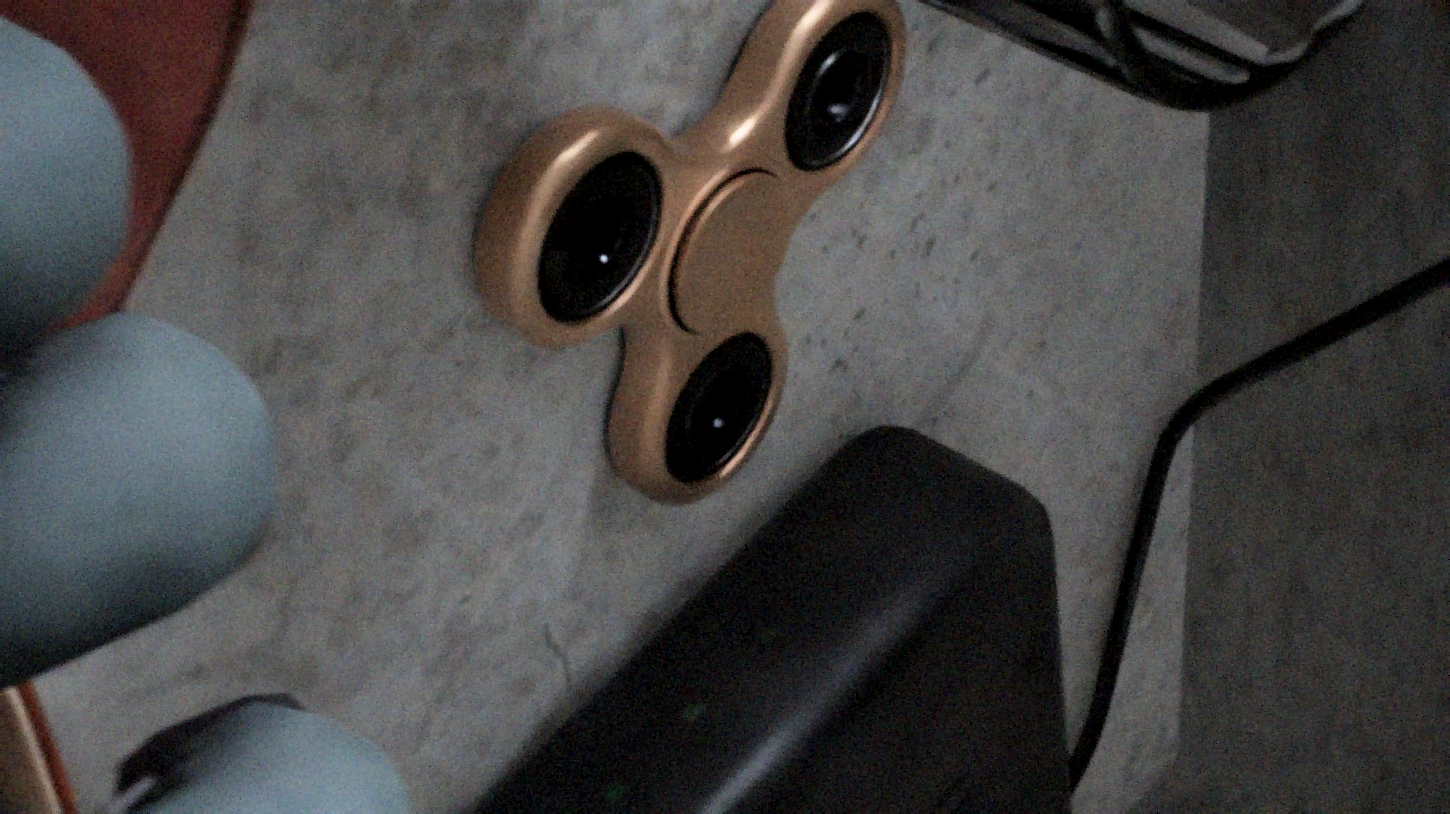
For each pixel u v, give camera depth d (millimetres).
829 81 359
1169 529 525
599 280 330
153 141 151
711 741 367
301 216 297
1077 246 443
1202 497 687
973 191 409
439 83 305
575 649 378
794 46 341
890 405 418
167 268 284
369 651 341
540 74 318
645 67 333
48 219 106
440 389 329
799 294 383
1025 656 408
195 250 286
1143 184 452
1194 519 694
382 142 302
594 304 332
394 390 322
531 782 367
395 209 308
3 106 105
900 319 409
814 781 372
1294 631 694
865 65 355
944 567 382
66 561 118
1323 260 606
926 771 399
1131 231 456
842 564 384
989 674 401
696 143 339
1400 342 605
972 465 398
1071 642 512
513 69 314
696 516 388
